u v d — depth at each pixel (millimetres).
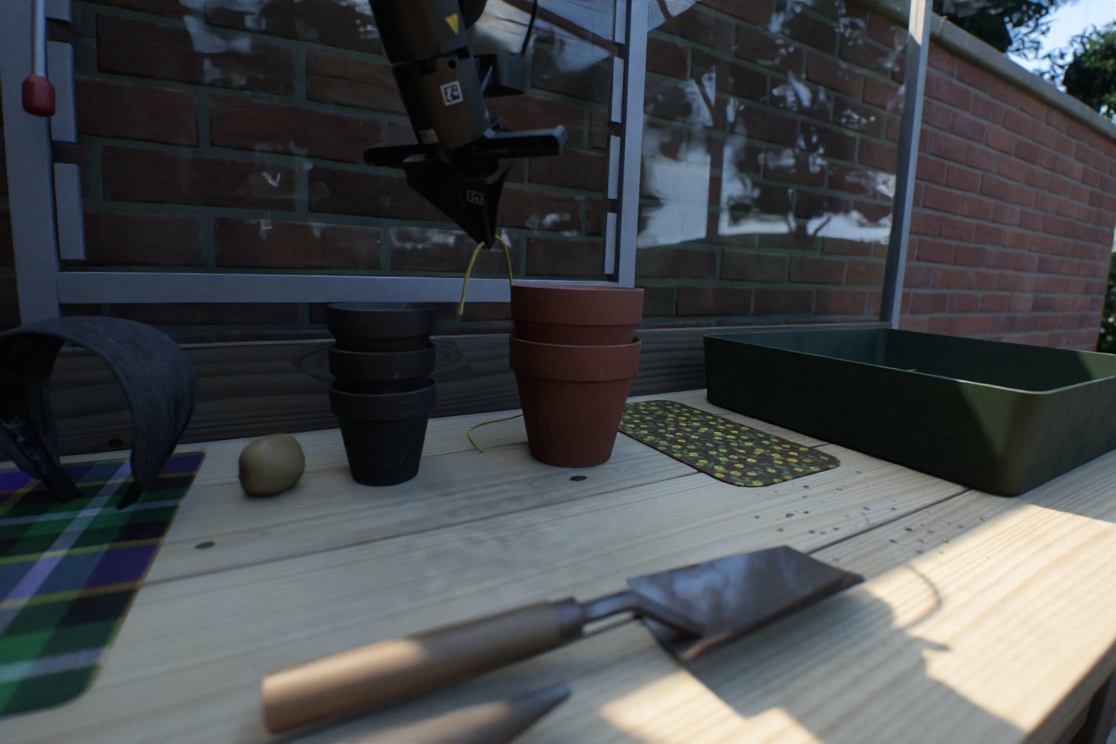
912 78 1103
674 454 535
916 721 215
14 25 431
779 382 642
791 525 392
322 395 572
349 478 450
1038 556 351
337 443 537
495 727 184
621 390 486
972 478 466
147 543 327
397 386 418
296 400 560
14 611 254
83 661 226
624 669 243
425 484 444
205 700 213
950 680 238
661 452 546
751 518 402
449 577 311
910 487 470
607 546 354
